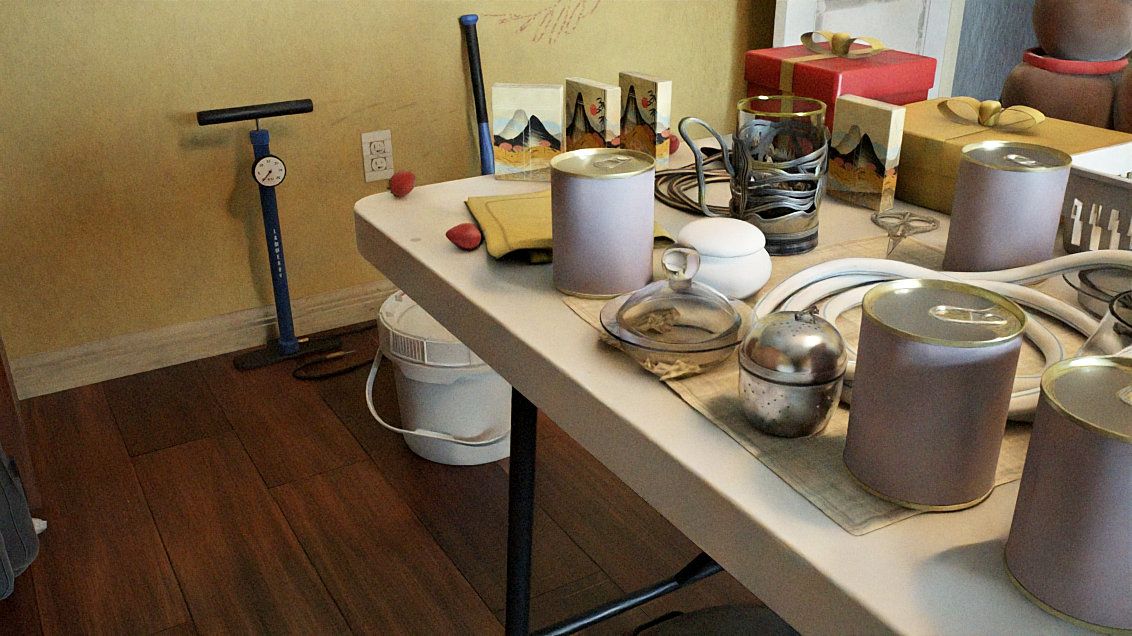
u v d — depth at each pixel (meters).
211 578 1.587
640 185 0.701
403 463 1.885
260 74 2.135
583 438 0.625
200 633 1.475
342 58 2.212
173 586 1.571
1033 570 0.429
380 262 0.886
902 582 0.445
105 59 1.974
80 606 1.530
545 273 0.774
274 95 2.165
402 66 2.288
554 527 1.704
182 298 2.222
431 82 2.338
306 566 1.613
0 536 1.480
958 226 0.746
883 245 0.823
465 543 1.665
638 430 0.566
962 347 0.453
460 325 0.758
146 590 1.563
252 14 2.083
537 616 1.505
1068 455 0.401
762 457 0.535
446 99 2.372
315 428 2.001
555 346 0.659
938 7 2.928
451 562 1.621
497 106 0.962
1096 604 0.412
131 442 1.956
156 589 1.565
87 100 1.984
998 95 3.391
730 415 0.575
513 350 0.685
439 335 1.832
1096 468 0.392
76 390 2.147
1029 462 0.428
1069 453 0.400
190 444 1.949
